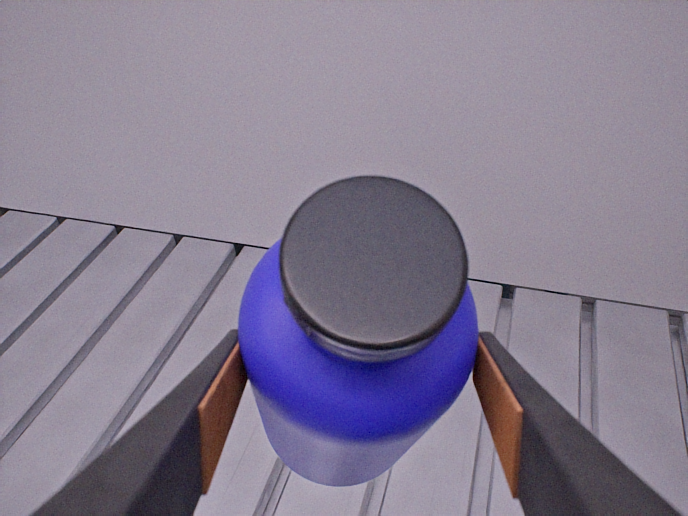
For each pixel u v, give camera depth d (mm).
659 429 366
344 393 145
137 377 409
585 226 413
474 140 397
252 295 157
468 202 426
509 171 403
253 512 336
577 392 386
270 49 397
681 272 416
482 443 375
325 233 129
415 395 147
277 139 437
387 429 148
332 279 125
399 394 146
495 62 363
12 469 364
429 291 125
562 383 392
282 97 415
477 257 453
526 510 123
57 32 434
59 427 383
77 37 432
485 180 412
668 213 393
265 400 153
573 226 416
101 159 494
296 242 127
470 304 160
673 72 343
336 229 129
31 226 539
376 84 391
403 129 405
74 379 410
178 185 489
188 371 411
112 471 101
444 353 151
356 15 369
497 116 383
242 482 349
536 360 406
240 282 474
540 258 438
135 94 447
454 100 384
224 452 364
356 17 369
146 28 413
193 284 475
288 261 125
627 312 435
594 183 393
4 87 476
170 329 440
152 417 119
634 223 403
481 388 161
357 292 124
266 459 359
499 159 400
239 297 462
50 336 441
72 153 499
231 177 469
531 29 348
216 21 396
